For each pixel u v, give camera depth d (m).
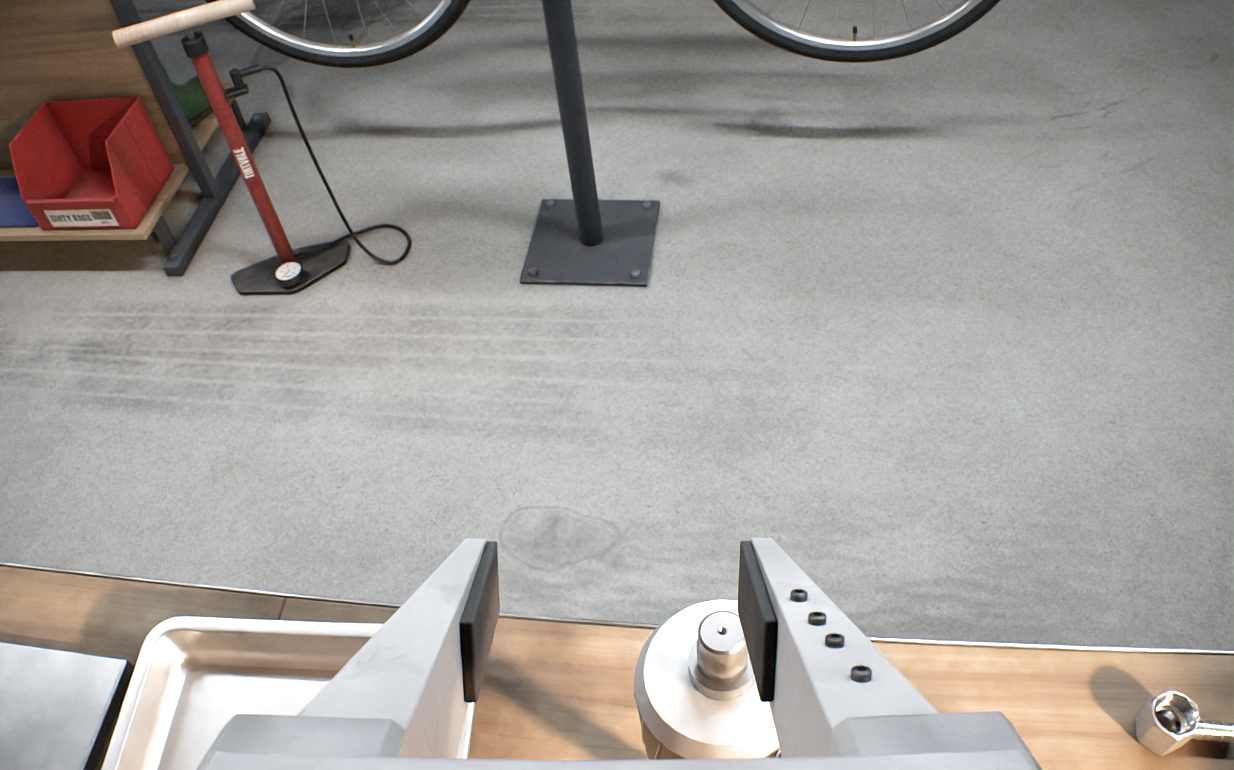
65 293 2.171
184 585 0.603
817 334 1.889
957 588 1.532
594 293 2.009
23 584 0.612
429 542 1.673
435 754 0.124
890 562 1.573
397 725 0.102
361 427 1.843
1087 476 1.636
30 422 1.929
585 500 1.700
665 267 2.039
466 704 0.151
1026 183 2.116
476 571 0.164
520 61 2.581
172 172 2.201
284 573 1.657
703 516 1.659
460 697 0.145
